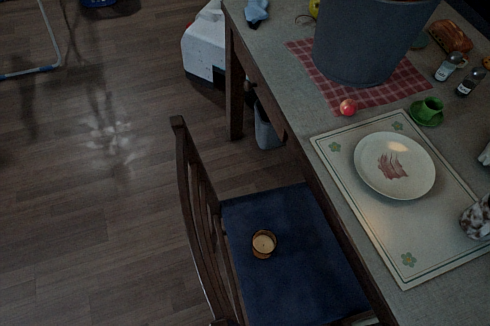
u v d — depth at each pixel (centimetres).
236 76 134.1
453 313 62.4
